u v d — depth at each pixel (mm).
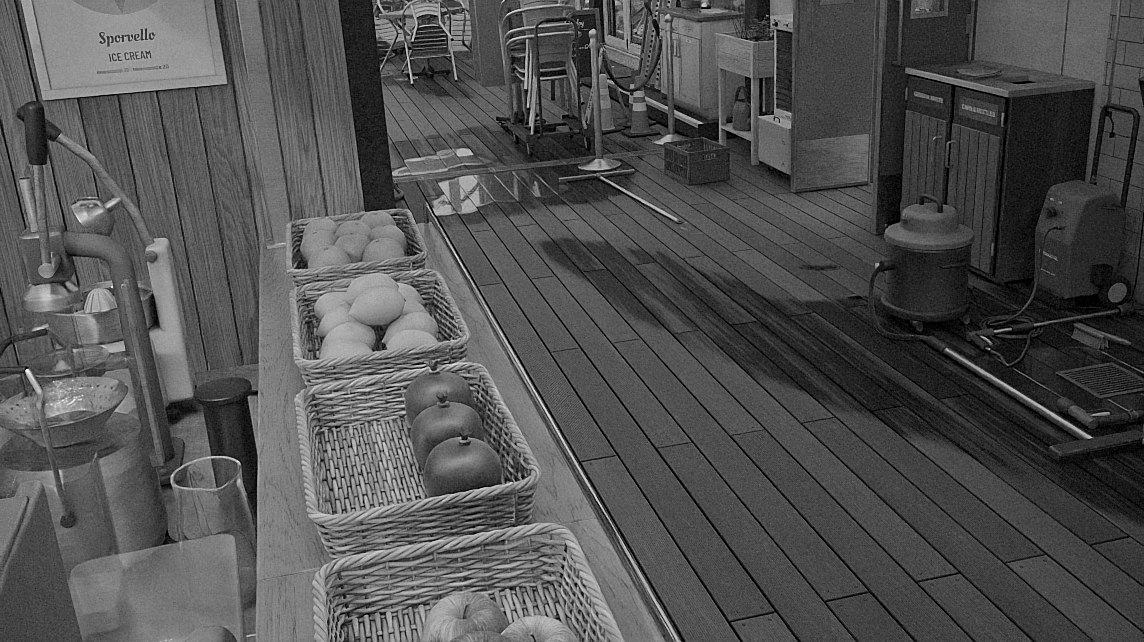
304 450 1260
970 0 5758
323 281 1919
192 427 2111
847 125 6911
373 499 1259
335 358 1514
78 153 2024
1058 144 5027
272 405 1535
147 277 3165
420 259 1945
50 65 2919
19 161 2981
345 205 3241
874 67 6877
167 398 2178
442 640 917
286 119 3120
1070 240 4745
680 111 9090
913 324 4690
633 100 8926
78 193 3045
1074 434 3751
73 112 2976
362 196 3261
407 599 1060
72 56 2925
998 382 4142
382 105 3175
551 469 1317
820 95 6806
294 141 3145
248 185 3153
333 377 1524
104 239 1814
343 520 1114
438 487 1185
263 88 2172
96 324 2043
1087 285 4828
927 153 5563
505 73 8821
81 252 1804
